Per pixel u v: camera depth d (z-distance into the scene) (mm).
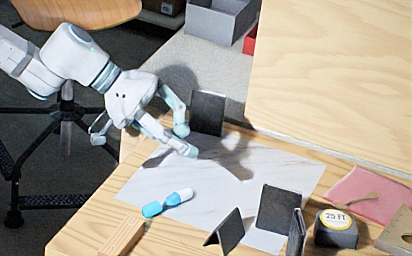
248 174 2042
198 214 1903
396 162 2118
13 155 3560
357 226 1933
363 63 2036
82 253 1765
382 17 1971
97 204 1896
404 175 2124
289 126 2182
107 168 3559
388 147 2108
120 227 1795
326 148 2171
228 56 2495
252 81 2164
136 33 4521
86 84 1749
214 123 2136
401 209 1988
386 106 2063
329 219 1868
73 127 3769
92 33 4469
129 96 1726
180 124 1788
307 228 1908
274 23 2074
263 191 1836
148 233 1837
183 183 1987
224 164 2064
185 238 1837
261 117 2200
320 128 2153
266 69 2136
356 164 2127
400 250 1852
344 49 2038
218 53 2503
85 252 1769
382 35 1990
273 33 2086
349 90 2079
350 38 2021
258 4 4960
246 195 1977
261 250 1833
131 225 1804
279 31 2078
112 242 1755
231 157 2090
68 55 1713
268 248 1837
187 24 2560
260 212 1863
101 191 1934
